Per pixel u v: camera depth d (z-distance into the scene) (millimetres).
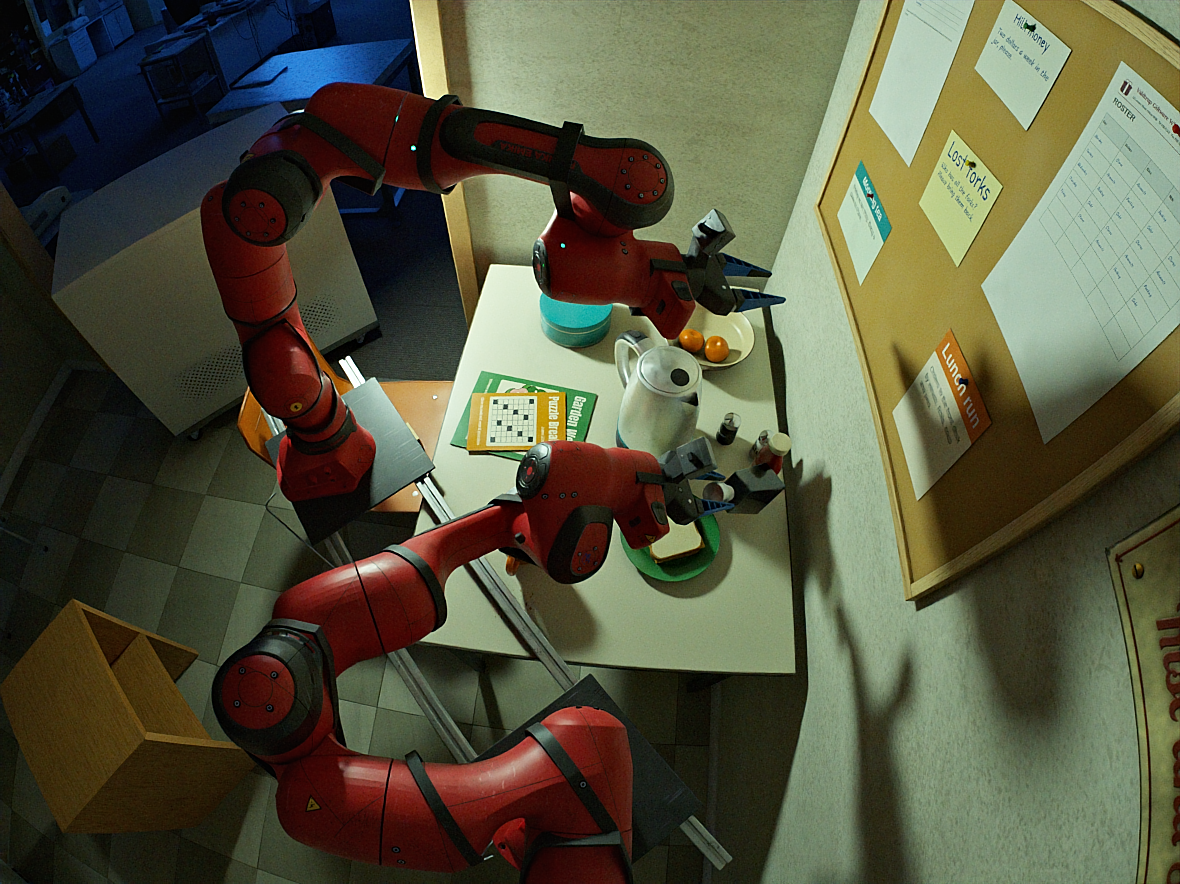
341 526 987
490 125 499
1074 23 306
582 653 915
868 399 785
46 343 1950
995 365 491
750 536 1045
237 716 369
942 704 511
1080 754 296
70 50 5072
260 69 2308
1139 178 276
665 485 697
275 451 1069
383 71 2160
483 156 504
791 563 1015
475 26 932
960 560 513
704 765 1419
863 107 810
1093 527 344
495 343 1293
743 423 1190
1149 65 233
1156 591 255
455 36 951
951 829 426
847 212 897
